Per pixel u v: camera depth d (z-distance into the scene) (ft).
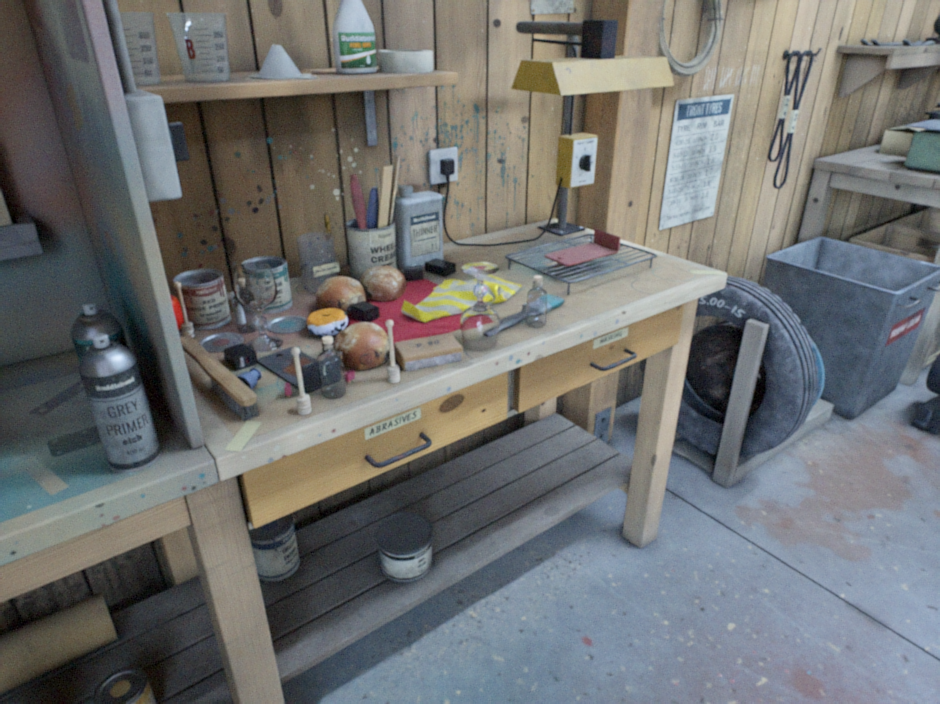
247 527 3.382
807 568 6.162
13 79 3.259
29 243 3.384
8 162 3.368
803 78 8.509
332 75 4.095
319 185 4.925
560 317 4.356
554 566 6.161
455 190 5.723
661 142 7.208
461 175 5.703
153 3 3.855
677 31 6.712
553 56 5.843
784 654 5.328
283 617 4.729
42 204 3.526
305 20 4.425
